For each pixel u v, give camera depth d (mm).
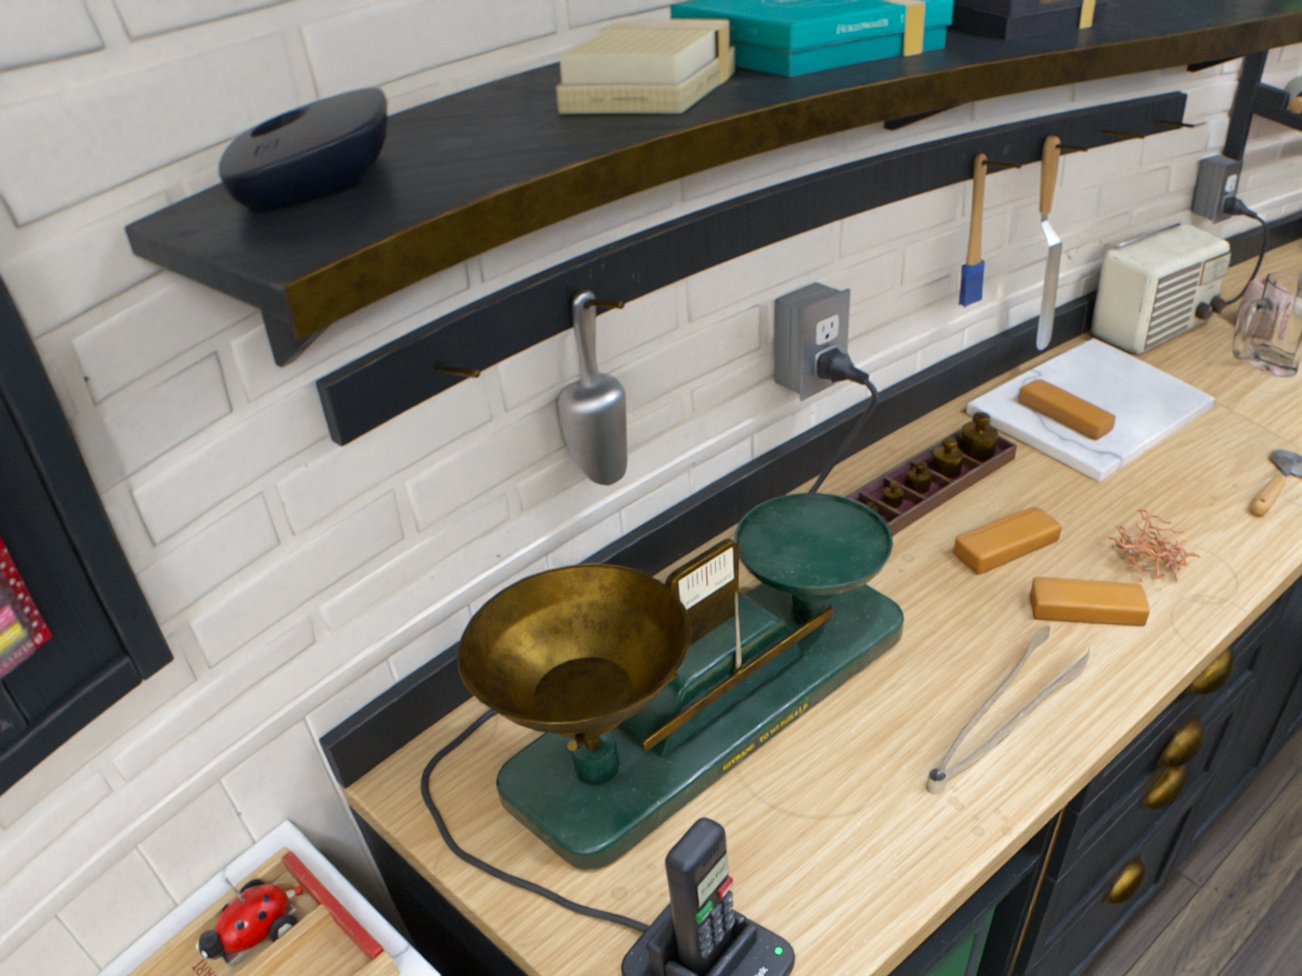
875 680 1096
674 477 1115
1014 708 1082
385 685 1009
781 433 1195
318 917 924
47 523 617
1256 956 2028
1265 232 1436
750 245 931
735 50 625
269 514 790
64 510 613
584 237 820
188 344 630
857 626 1092
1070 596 1131
